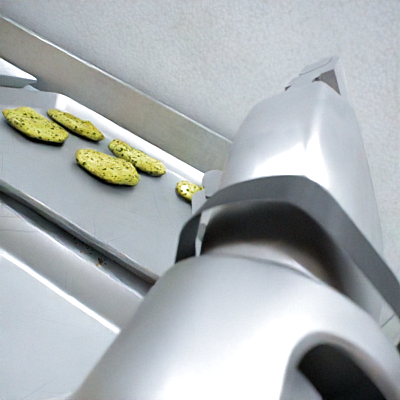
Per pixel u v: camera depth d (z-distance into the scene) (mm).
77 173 384
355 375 66
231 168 84
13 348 170
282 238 62
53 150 409
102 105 585
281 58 497
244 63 515
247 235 66
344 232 58
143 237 328
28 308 195
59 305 208
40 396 156
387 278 61
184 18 521
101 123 568
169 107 561
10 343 172
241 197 61
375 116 483
